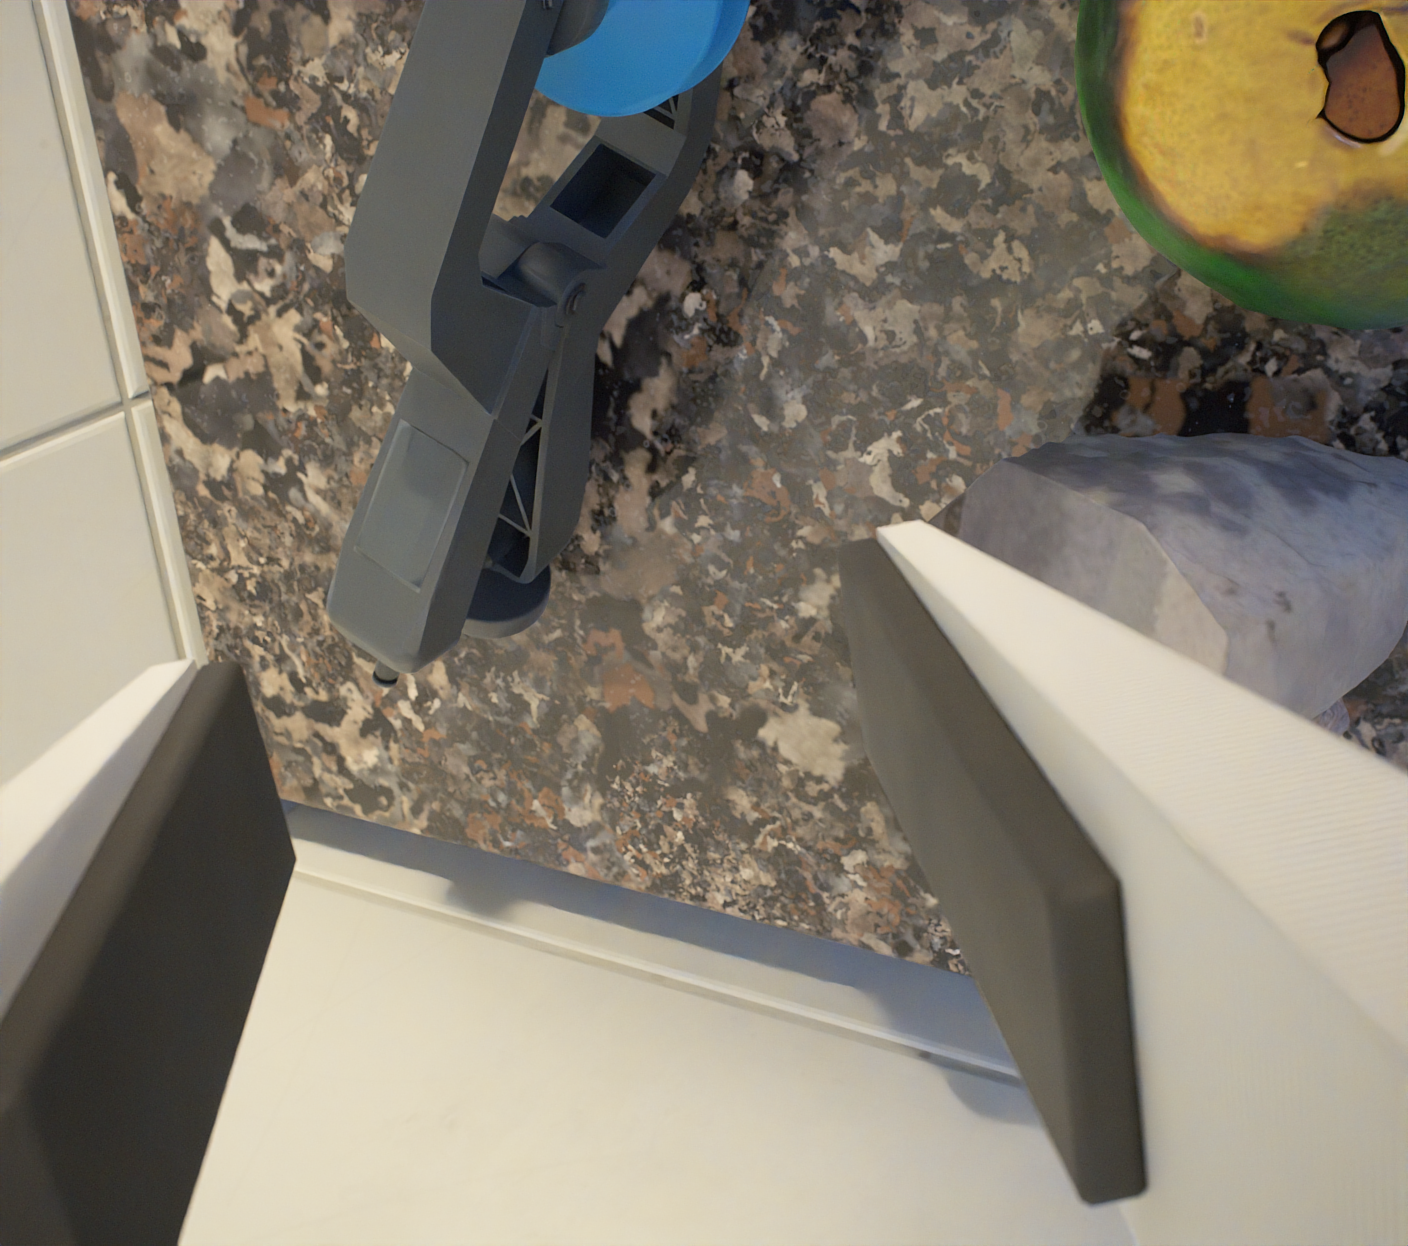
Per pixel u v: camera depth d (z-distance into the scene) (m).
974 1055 0.386
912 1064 0.385
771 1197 0.349
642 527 0.365
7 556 0.400
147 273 0.405
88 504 0.421
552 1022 0.407
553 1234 0.344
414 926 0.449
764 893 0.393
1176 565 0.220
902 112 0.297
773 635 0.360
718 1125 0.370
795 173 0.312
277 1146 0.373
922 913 0.372
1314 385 0.282
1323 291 0.214
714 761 0.383
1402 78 0.194
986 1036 0.392
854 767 0.364
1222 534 0.226
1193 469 0.240
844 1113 0.371
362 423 0.392
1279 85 0.197
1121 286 0.291
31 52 0.385
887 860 0.371
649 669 0.381
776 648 0.361
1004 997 0.050
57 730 0.423
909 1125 0.366
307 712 0.446
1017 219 0.295
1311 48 0.193
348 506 0.406
